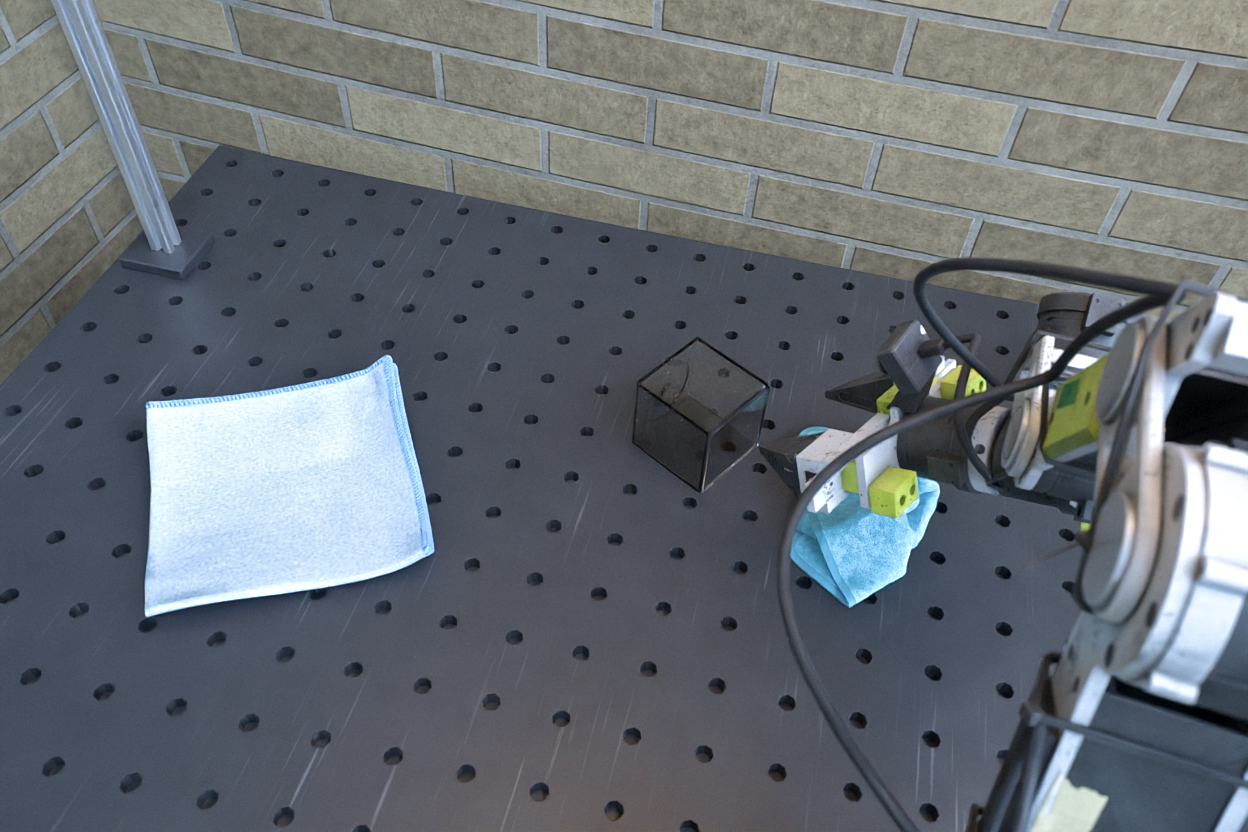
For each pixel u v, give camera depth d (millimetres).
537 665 762
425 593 796
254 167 1127
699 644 782
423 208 1101
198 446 857
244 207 1082
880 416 735
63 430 879
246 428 872
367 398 890
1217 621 332
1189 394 487
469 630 778
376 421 877
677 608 801
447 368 952
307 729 722
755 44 1046
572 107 1152
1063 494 590
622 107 1136
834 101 1067
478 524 840
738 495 876
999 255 1146
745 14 1027
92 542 810
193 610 776
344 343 964
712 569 826
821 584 821
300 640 765
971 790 723
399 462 850
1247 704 345
